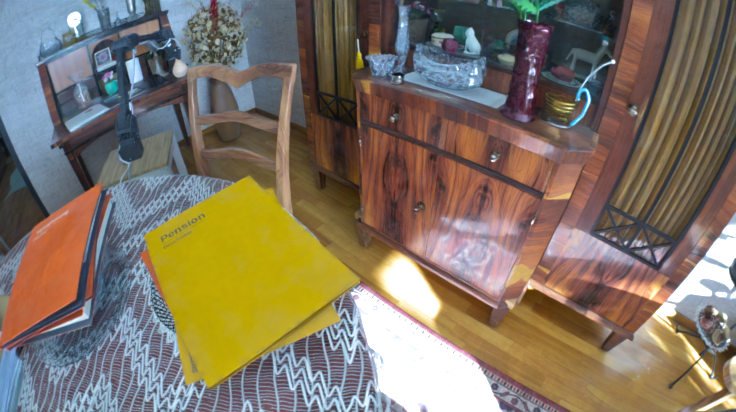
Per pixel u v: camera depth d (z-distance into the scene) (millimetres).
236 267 440
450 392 1075
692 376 946
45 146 1438
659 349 1108
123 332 402
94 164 1873
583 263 1048
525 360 1168
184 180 736
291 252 464
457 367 1157
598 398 988
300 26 1371
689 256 726
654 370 1029
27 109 1201
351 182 1753
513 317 1337
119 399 313
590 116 819
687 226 703
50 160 1513
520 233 950
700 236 676
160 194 697
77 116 1243
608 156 814
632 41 598
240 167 2234
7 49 862
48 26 1079
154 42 1489
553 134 770
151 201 675
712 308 844
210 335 354
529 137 762
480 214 1022
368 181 1318
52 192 1602
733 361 477
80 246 356
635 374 1037
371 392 385
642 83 638
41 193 1513
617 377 1045
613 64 673
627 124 726
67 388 292
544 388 1061
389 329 1294
